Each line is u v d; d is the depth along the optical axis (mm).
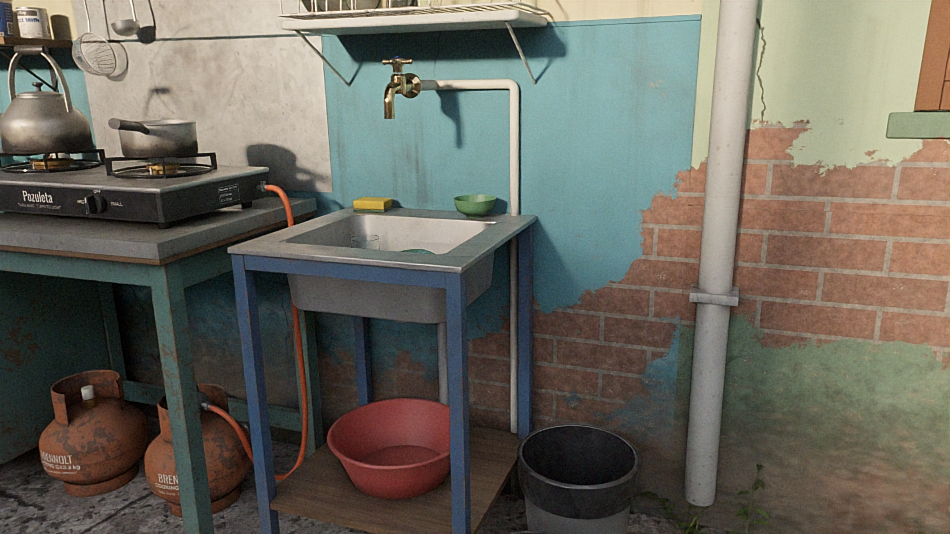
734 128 1403
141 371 2286
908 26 1323
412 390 1927
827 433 1559
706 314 1516
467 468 1345
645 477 1741
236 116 1902
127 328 2259
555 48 1556
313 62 1777
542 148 1624
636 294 1632
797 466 1601
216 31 1856
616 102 1539
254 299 1434
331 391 2029
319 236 1576
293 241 1485
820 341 1515
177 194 1458
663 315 1622
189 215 1495
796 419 1575
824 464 1579
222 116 1918
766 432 1606
